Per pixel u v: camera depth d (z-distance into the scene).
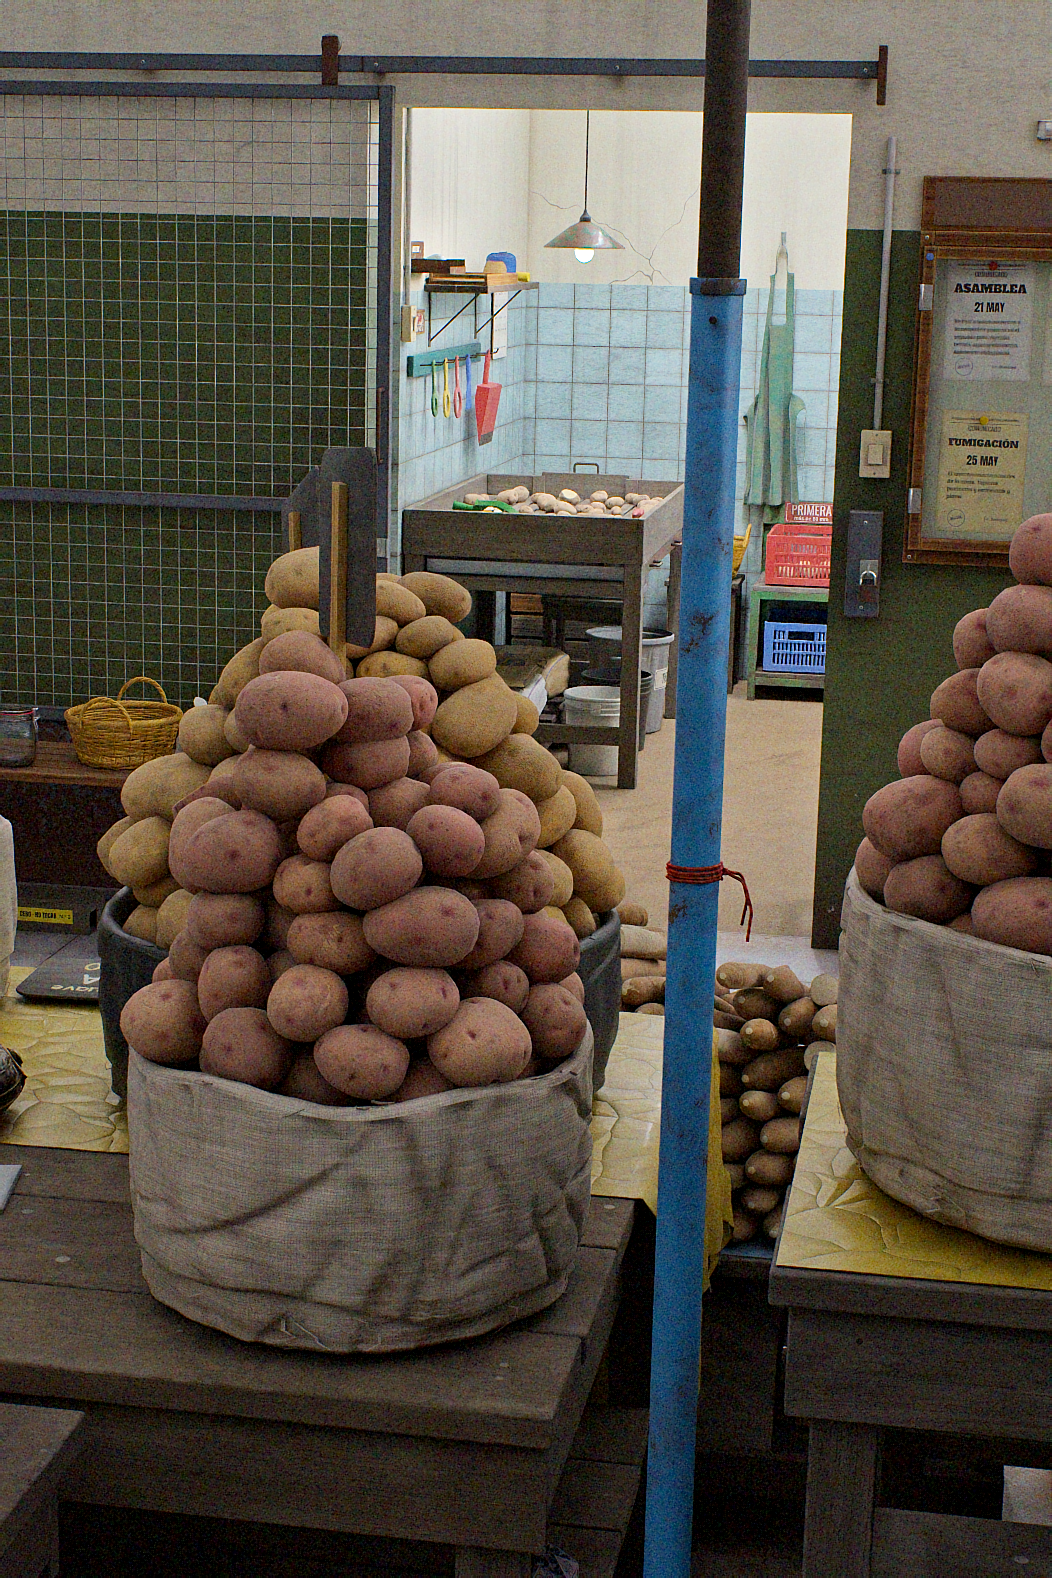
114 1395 2.222
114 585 6.641
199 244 6.409
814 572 9.854
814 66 5.991
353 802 2.231
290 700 2.224
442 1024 2.197
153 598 6.629
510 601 10.343
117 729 6.191
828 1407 2.180
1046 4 5.930
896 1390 2.165
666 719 9.561
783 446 10.172
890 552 6.264
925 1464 3.486
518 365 10.199
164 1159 2.255
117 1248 2.485
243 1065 2.191
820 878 6.470
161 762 2.869
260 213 6.365
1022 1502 3.663
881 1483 2.724
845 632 6.326
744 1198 3.398
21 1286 2.391
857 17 6.011
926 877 2.189
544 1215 2.288
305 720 2.223
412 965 2.212
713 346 1.859
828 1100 2.567
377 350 6.309
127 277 6.460
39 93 6.326
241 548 6.558
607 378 10.289
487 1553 2.236
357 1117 2.167
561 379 10.323
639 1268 3.235
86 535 6.563
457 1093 2.192
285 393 6.451
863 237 6.116
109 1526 2.942
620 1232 2.555
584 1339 2.317
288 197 6.343
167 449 6.537
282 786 2.232
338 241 6.344
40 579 6.674
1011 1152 2.131
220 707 2.794
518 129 9.889
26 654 6.666
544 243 10.219
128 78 6.352
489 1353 2.271
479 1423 2.165
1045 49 5.952
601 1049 2.852
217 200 6.377
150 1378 2.212
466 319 9.111
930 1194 2.210
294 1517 2.238
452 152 8.701
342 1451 2.216
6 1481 2.020
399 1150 2.180
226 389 6.476
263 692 2.232
